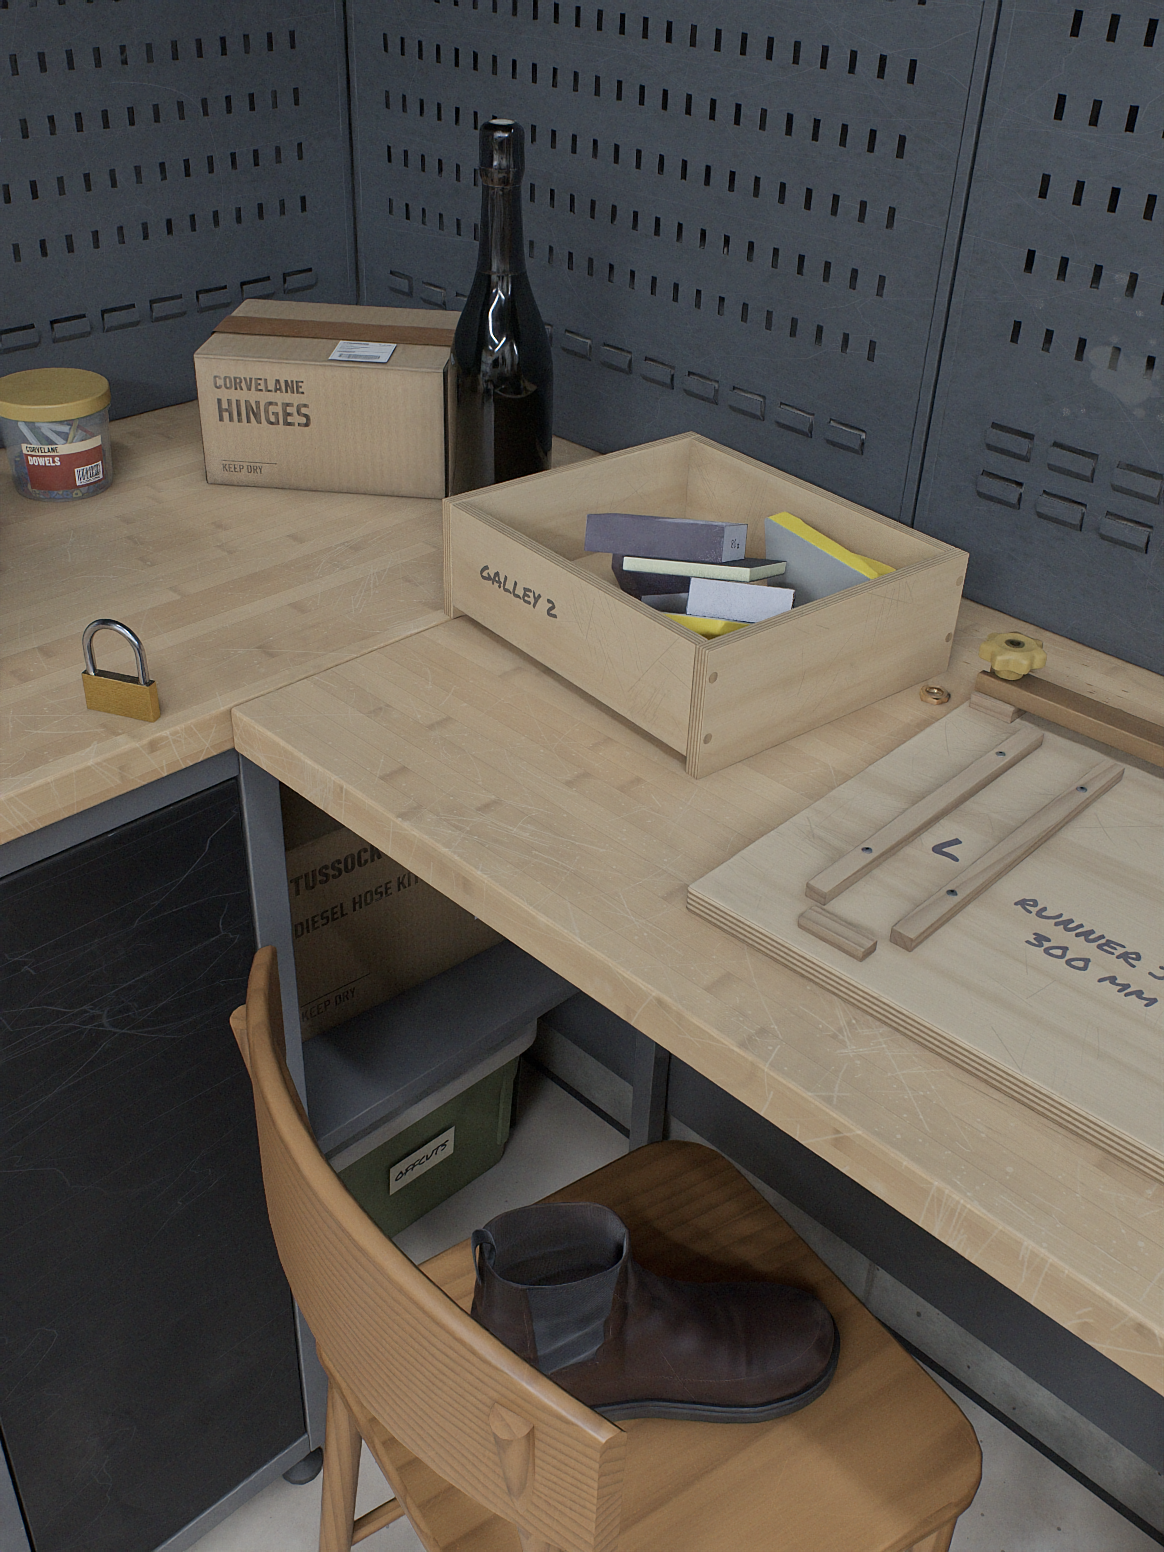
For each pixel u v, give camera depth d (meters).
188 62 1.402
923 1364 1.728
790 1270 1.272
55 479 1.316
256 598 1.188
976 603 1.217
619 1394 1.127
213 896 1.133
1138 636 1.124
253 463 1.358
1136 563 1.104
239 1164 1.283
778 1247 1.292
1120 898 0.866
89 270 1.416
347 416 1.325
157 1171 1.214
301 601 1.186
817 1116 0.754
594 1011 1.939
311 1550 1.529
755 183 1.316
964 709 1.040
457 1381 0.790
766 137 1.197
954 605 1.088
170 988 1.141
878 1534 1.084
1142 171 1.000
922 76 1.085
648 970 0.829
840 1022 0.799
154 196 1.431
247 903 1.161
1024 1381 1.635
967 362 1.142
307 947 1.472
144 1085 1.164
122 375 1.483
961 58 1.060
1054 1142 0.732
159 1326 1.297
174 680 1.078
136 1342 1.284
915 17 1.073
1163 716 1.075
